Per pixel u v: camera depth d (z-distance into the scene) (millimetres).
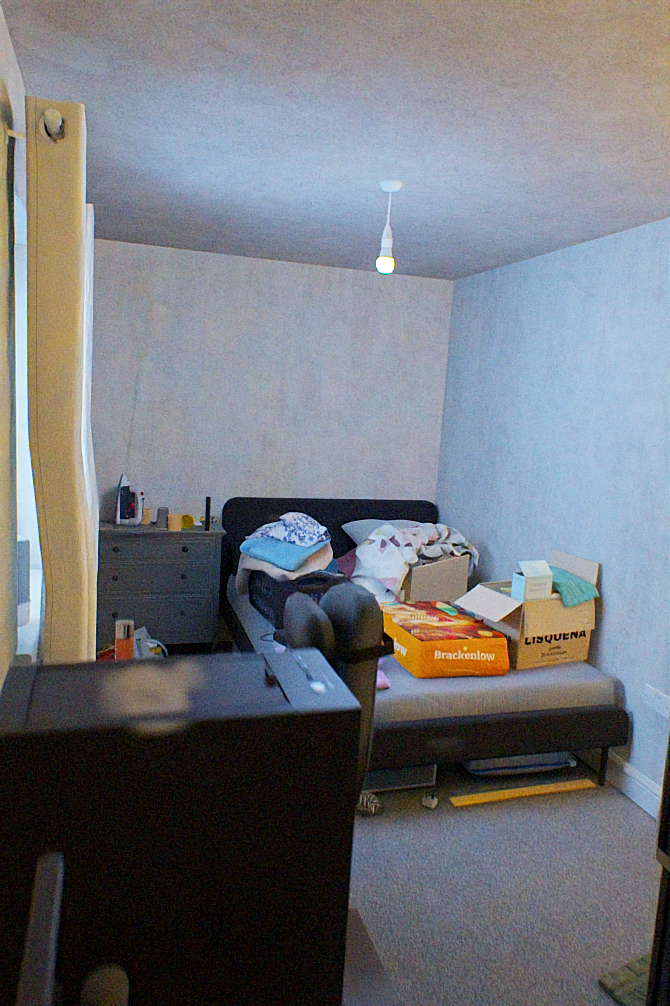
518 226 3131
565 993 1992
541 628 3050
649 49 1557
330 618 1628
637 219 2913
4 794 779
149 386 4184
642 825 2814
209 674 963
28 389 1695
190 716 836
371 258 4043
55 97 2018
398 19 1490
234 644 4285
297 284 4338
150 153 2447
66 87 1944
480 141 2146
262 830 876
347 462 4612
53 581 1752
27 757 780
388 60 1670
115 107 2060
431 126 2052
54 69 1837
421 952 2101
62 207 1643
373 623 1489
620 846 2670
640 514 2983
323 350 4449
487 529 4172
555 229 3147
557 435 3536
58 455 1711
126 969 853
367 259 4079
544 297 3659
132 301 4084
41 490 1723
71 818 805
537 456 3697
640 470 2986
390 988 1042
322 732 878
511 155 2251
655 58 1595
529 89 1780
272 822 878
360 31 1547
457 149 2224
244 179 2676
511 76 1715
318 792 890
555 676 3011
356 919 1172
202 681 939
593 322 3288
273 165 2489
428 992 1964
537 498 3692
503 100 1851
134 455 4221
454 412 4588
